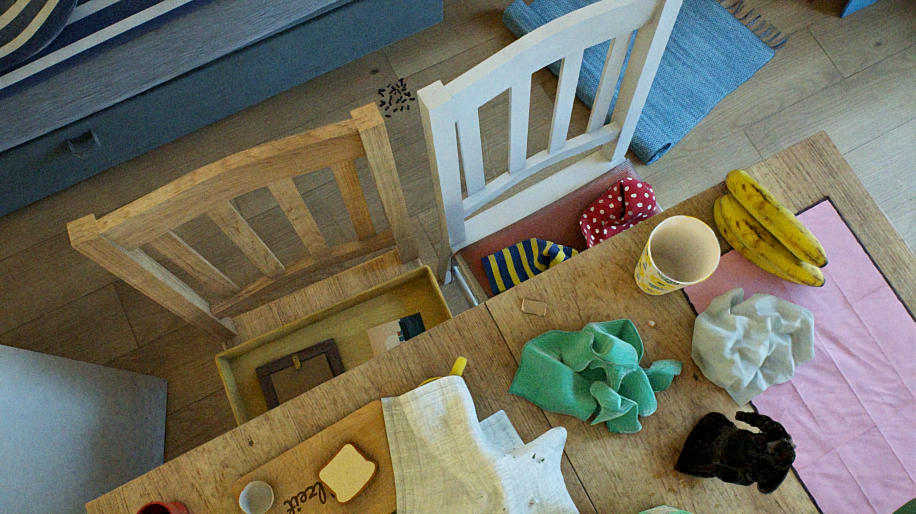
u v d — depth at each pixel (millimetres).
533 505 757
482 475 759
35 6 1284
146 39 1399
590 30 901
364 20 1682
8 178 1575
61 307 1694
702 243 852
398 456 871
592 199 1254
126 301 1699
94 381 1306
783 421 897
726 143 1827
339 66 1882
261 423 893
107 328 1680
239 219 928
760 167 996
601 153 1322
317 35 1647
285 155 826
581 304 939
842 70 1889
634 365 874
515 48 856
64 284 1709
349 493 850
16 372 1076
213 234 1748
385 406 890
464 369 914
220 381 1647
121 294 1703
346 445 866
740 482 729
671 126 1835
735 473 738
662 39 986
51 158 1584
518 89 949
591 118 1159
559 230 1232
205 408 1629
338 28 1661
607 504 869
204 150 1811
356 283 1248
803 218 974
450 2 1941
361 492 862
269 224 1756
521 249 1218
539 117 1844
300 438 888
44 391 1146
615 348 863
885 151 1823
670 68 1882
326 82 1868
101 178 1787
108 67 1404
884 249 963
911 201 1785
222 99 1694
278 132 1827
